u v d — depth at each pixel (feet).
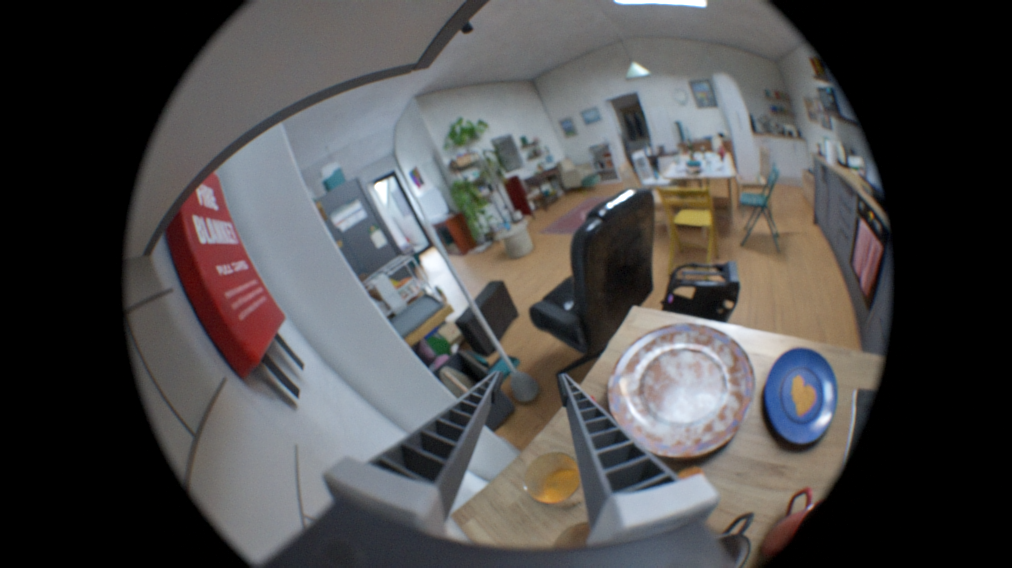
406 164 16.559
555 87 15.175
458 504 1.191
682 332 1.254
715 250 5.356
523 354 6.000
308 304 1.269
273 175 0.961
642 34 7.519
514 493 0.947
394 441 1.403
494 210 15.626
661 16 4.289
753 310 3.573
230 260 0.515
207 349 0.288
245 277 0.613
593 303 2.742
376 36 0.256
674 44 6.907
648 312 1.673
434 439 0.201
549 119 17.705
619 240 2.525
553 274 8.794
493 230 14.353
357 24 0.186
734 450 0.584
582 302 2.734
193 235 0.262
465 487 1.676
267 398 0.500
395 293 3.257
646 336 1.364
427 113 11.557
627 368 1.261
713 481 0.531
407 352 1.788
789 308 2.846
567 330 3.716
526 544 0.654
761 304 3.516
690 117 9.964
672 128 11.446
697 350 1.120
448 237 15.208
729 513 0.324
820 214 2.800
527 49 9.408
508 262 11.366
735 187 8.481
